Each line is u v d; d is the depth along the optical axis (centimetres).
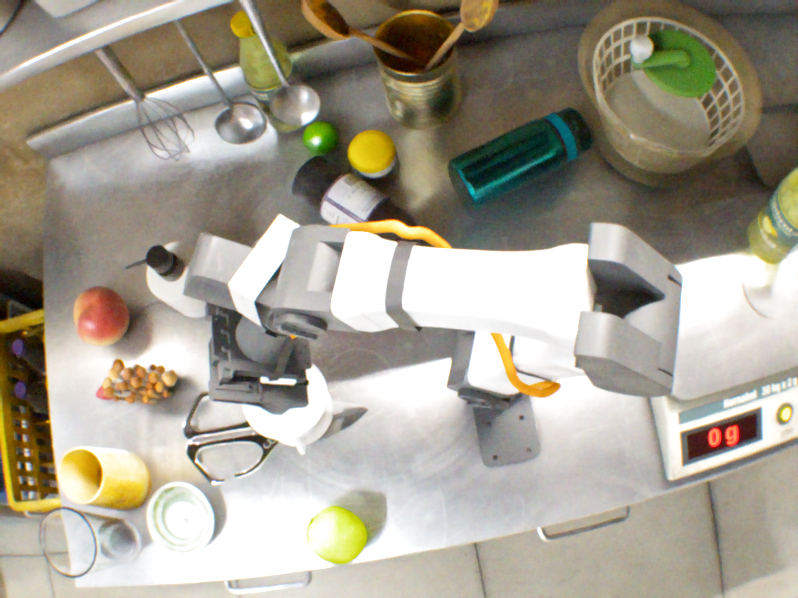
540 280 45.5
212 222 96.4
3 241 130.1
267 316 60.1
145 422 90.0
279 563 82.9
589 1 91.8
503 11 92.5
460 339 73.9
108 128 101.0
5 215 120.4
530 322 45.4
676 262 76.9
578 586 153.9
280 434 78.2
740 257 75.9
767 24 94.3
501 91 96.1
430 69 87.8
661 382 46.3
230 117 91.7
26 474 131.8
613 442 81.5
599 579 153.6
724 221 77.3
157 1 51.3
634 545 154.6
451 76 86.5
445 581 158.7
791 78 91.1
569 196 90.6
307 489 85.0
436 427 85.0
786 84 91.0
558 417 83.3
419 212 92.7
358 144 89.6
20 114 92.8
